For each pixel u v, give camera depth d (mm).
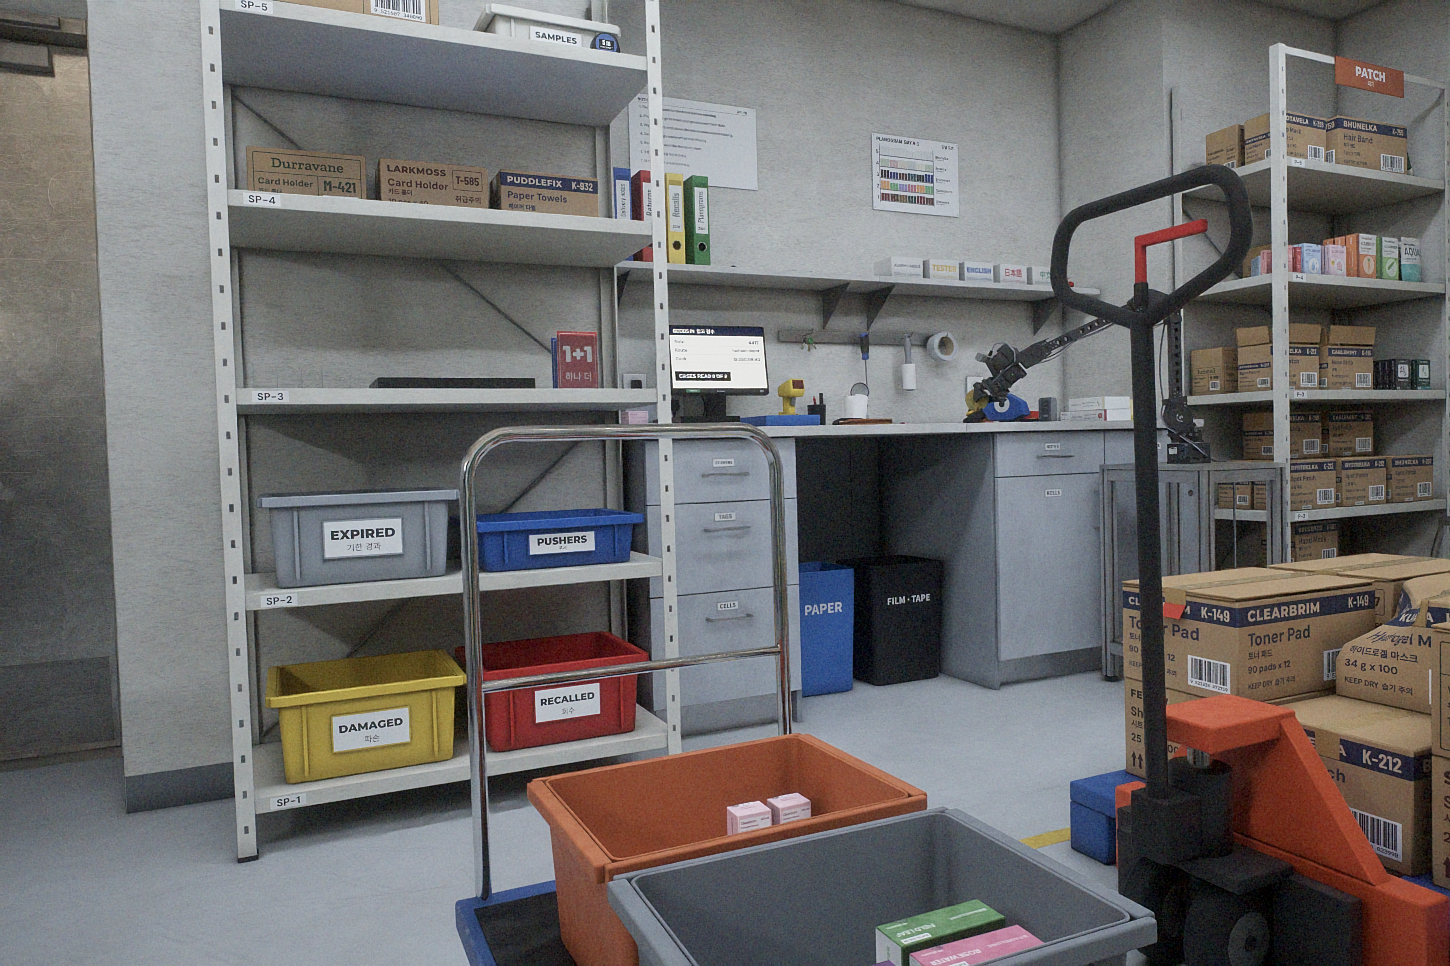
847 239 3745
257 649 2410
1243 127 3525
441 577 2198
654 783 1377
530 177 2514
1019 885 1028
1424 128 3805
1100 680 3316
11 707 2722
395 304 2532
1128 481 3433
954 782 2357
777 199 3614
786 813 1363
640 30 3377
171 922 1744
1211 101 3792
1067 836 2013
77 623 2786
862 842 1111
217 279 1959
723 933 1038
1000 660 3294
